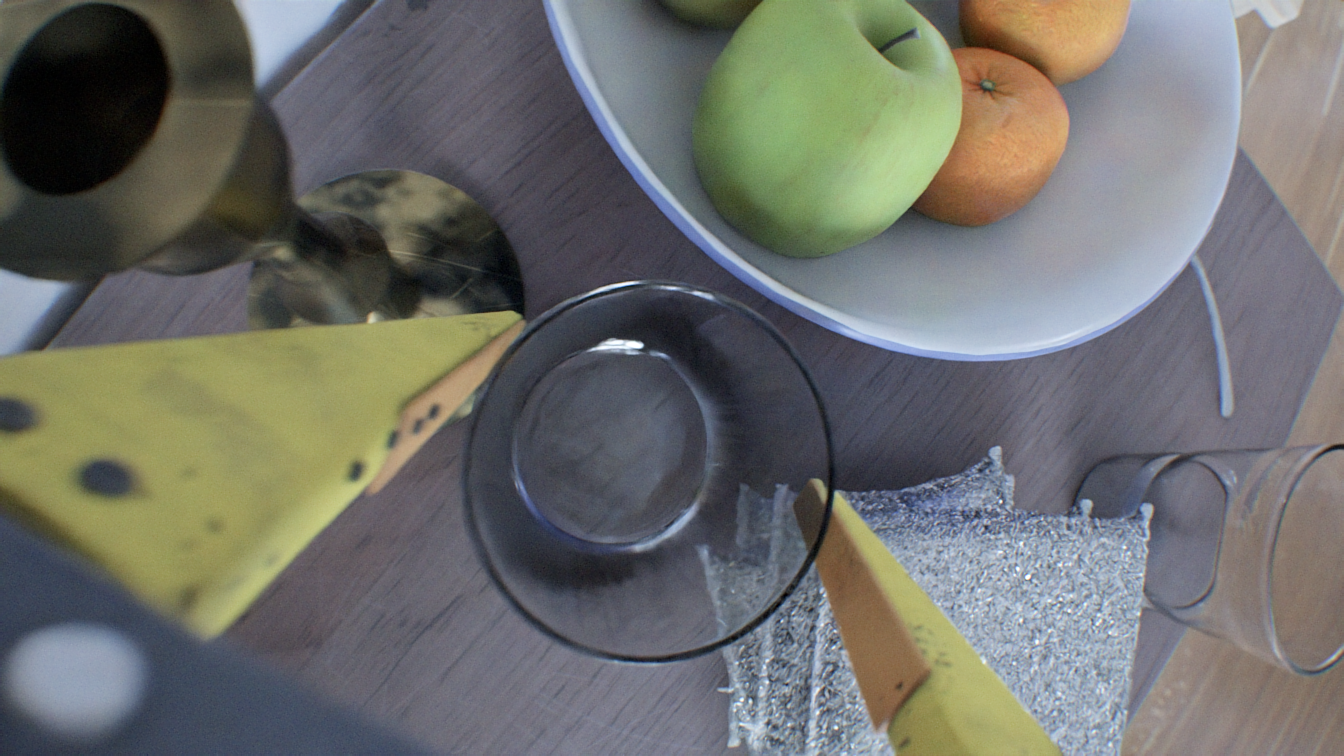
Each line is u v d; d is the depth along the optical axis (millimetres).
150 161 69
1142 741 1257
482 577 235
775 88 167
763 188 182
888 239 237
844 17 164
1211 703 1298
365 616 227
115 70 83
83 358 57
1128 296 196
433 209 231
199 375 66
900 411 268
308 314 165
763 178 180
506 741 233
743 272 169
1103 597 195
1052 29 212
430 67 242
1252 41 1436
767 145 174
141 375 60
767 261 208
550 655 238
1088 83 248
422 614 231
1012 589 189
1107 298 200
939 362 273
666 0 211
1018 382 279
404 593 230
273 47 231
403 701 228
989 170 206
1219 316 304
